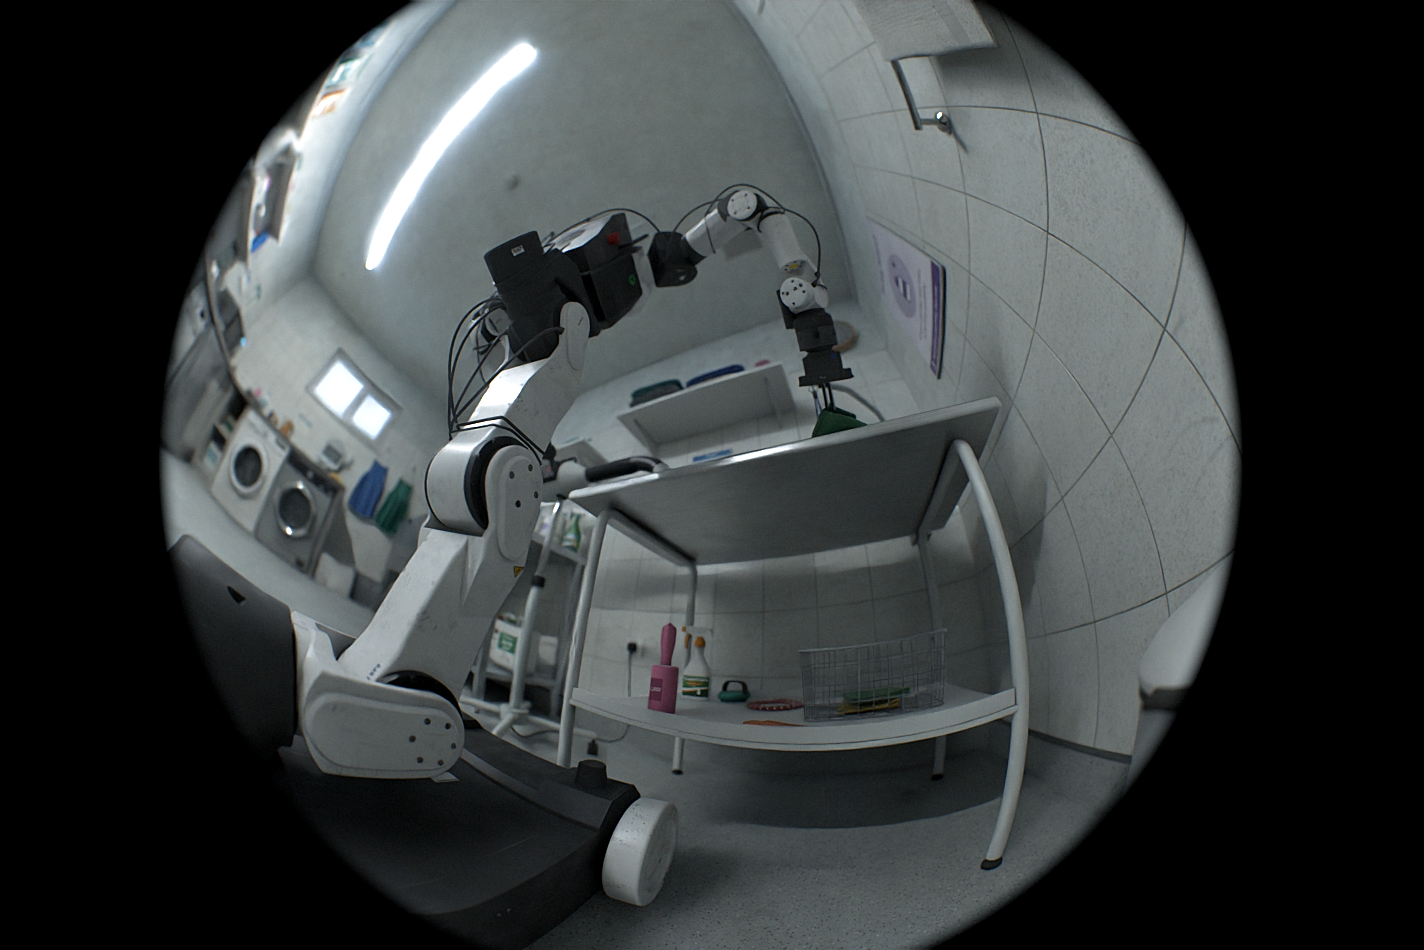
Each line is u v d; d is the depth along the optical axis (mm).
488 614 321
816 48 303
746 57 624
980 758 332
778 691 736
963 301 538
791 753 689
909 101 203
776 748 305
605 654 1202
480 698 771
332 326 1512
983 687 516
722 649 1025
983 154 190
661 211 1482
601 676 1141
